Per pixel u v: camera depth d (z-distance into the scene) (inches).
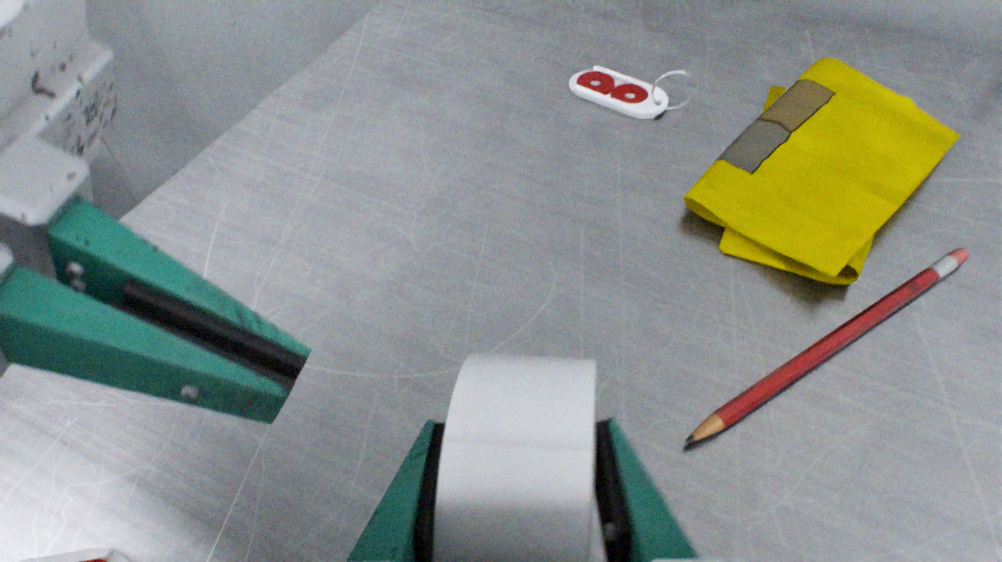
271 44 31.15
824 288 12.54
